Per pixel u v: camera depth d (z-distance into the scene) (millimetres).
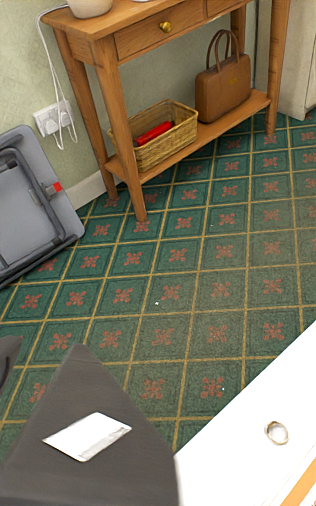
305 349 414
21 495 50
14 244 1490
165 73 1695
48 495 50
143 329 1309
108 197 1802
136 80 1620
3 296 1502
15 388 1239
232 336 1241
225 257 1459
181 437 1066
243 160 1829
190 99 1869
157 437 66
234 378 1151
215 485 345
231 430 373
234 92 1682
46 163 1465
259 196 1649
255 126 1999
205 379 1162
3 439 1138
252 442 363
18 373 1273
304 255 1408
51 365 1273
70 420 68
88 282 1482
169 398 1141
